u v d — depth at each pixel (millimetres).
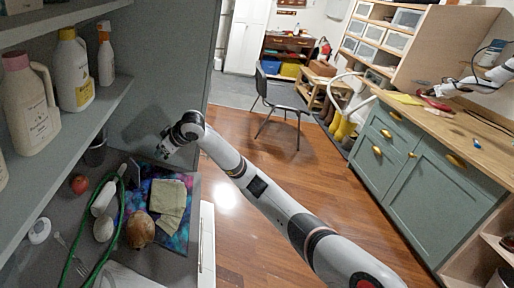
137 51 799
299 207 470
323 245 375
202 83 755
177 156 909
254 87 3308
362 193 1703
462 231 1082
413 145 1368
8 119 435
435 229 1203
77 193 772
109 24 741
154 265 606
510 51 1282
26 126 435
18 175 421
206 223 1478
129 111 913
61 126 549
